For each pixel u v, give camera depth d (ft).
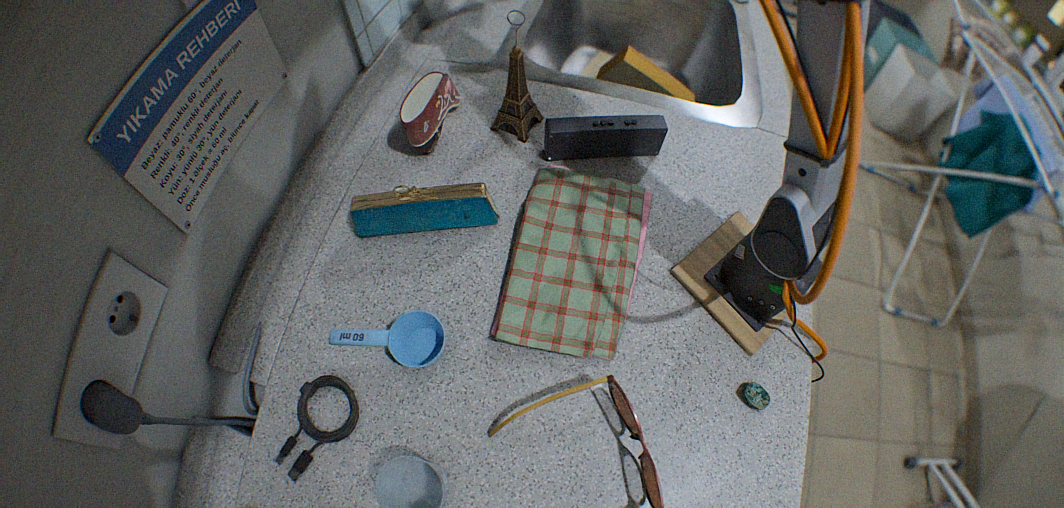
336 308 1.403
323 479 1.167
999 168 3.014
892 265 5.318
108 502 0.614
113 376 0.686
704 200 1.726
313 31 1.272
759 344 1.465
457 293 1.470
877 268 5.260
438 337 1.398
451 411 1.311
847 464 4.134
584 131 1.581
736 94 2.149
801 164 0.976
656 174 1.755
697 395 1.402
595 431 1.329
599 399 1.371
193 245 1.001
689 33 2.895
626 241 1.571
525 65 1.958
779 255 1.153
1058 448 2.603
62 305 0.514
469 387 1.347
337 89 1.576
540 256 1.507
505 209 1.621
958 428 4.373
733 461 1.319
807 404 1.416
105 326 0.657
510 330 1.376
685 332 1.489
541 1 2.224
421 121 1.467
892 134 6.572
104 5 0.404
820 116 0.832
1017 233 4.041
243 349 1.280
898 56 5.583
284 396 1.256
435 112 1.529
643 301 1.522
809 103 0.774
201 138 0.913
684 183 1.751
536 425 1.320
